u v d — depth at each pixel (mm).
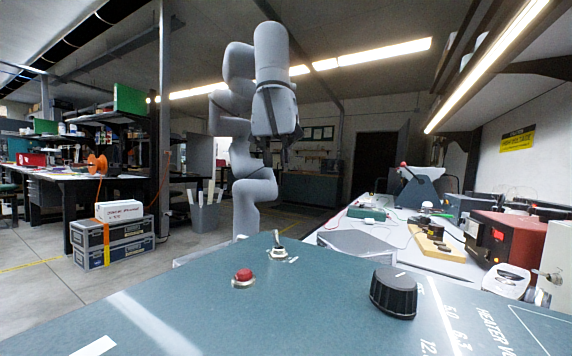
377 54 2709
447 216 755
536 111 881
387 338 90
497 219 375
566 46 490
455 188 1831
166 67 2116
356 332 92
